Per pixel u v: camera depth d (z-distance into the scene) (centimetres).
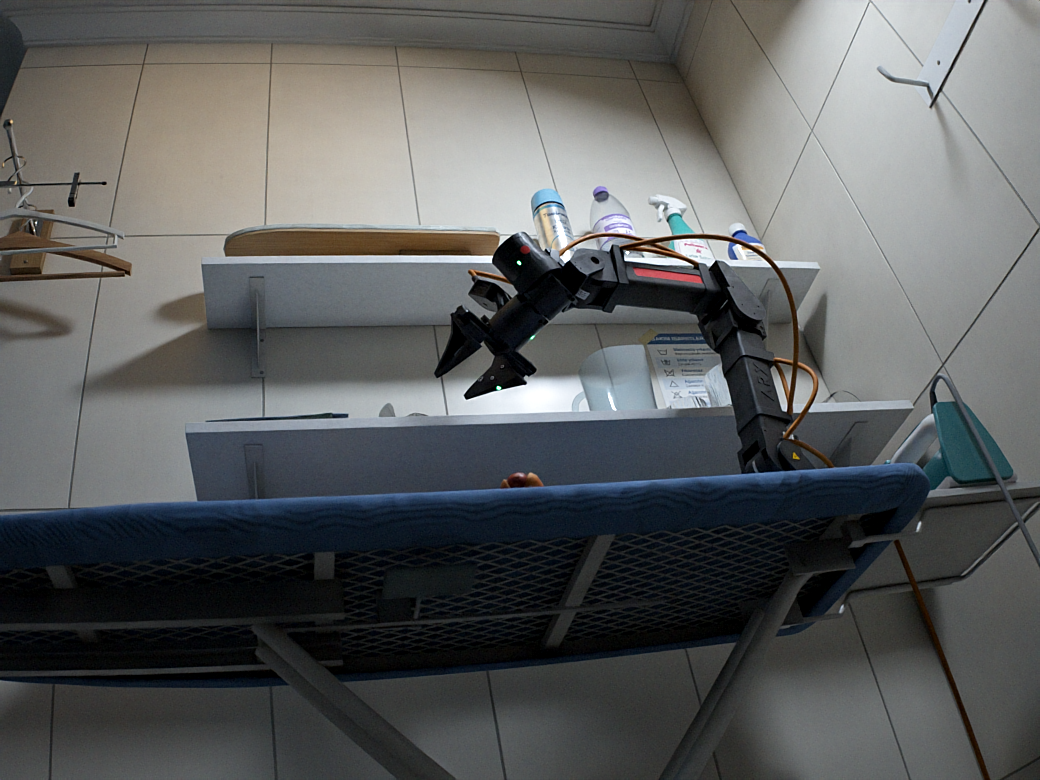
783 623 120.3
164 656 102.2
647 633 128.8
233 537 85.5
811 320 186.9
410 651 119.7
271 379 159.3
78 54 208.2
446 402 163.1
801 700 139.3
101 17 211.6
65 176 181.4
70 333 157.3
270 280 157.1
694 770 91.4
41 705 117.5
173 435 148.7
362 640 114.7
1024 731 126.5
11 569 89.3
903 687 143.4
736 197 214.9
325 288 160.9
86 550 83.4
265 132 200.1
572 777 126.1
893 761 134.9
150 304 164.6
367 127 206.9
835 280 177.8
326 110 208.4
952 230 143.4
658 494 95.7
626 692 135.6
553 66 236.1
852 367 173.0
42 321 157.7
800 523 111.5
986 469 114.6
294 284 158.9
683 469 153.2
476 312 172.5
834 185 176.5
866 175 165.9
